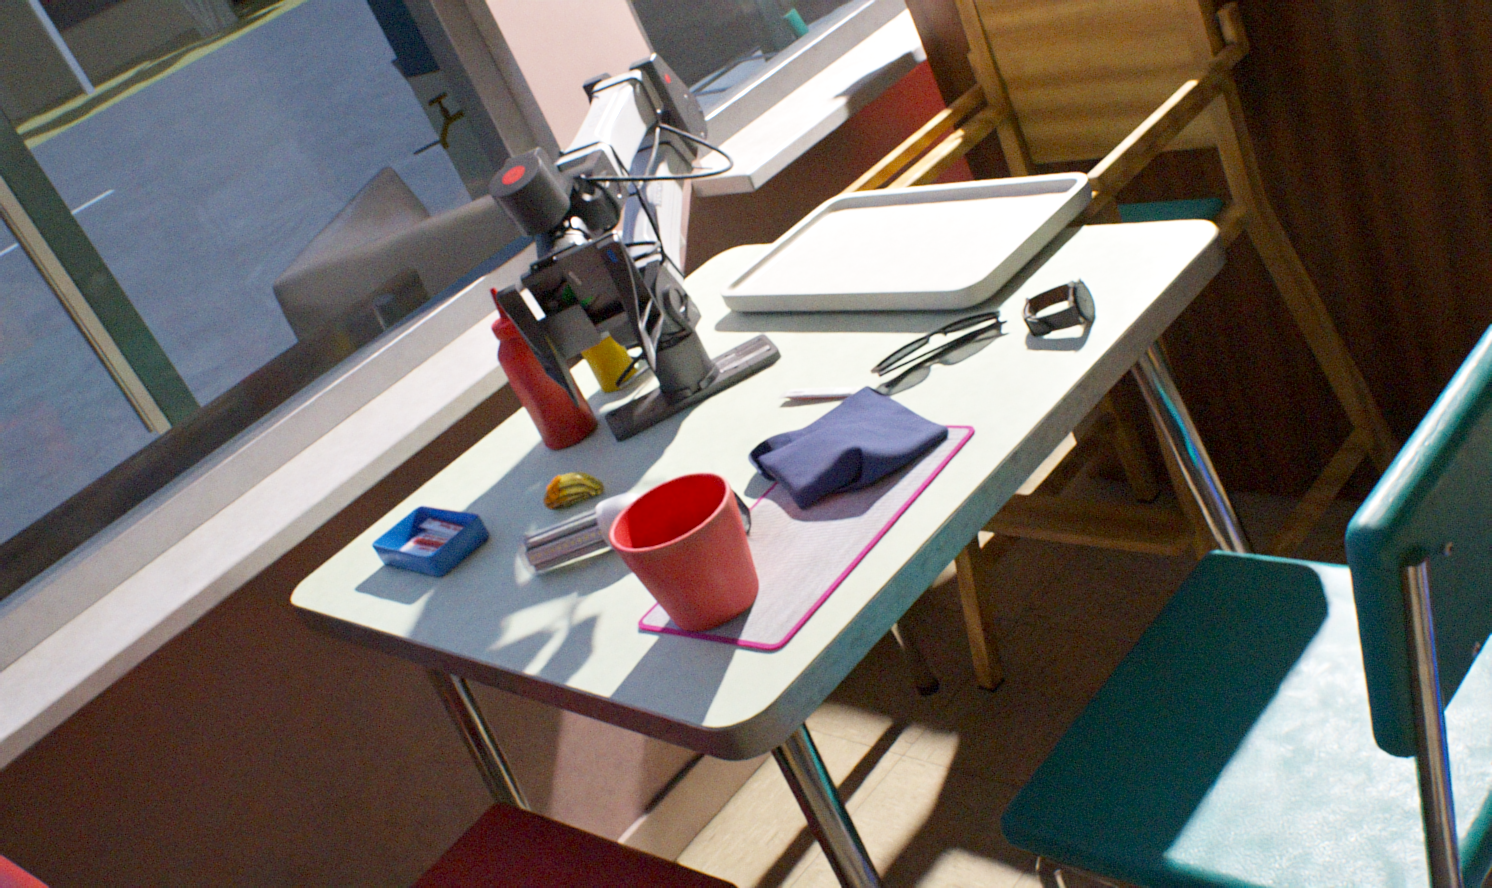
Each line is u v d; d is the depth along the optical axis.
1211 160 2.087
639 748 2.181
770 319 1.779
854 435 1.388
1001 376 1.425
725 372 1.672
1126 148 1.705
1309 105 1.944
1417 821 1.143
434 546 1.598
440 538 1.606
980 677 2.251
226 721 1.776
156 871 1.730
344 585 1.628
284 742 1.824
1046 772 1.349
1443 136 1.853
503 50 1.996
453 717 1.725
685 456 1.556
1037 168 2.157
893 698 2.332
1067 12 1.960
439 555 1.539
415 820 1.947
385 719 1.912
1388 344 2.079
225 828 1.781
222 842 1.779
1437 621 0.947
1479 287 1.941
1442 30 1.778
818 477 1.344
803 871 2.088
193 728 1.750
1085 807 1.294
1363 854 1.138
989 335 1.509
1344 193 1.986
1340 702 1.277
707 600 1.226
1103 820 1.273
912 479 1.323
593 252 1.401
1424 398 2.093
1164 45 1.897
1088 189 1.664
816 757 1.263
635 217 1.668
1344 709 1.269
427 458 1.933
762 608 1.244
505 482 1.688
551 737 2.080
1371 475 2.231
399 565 1.597
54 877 1.656
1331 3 1.845
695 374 1.653
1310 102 1.940
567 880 1.493
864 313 1.682
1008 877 1.927
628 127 1.644
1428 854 1.012
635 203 1.681
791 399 1.569
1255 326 2.206
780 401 1.576
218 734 1.770
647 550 1.196
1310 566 1.440
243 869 1.798
